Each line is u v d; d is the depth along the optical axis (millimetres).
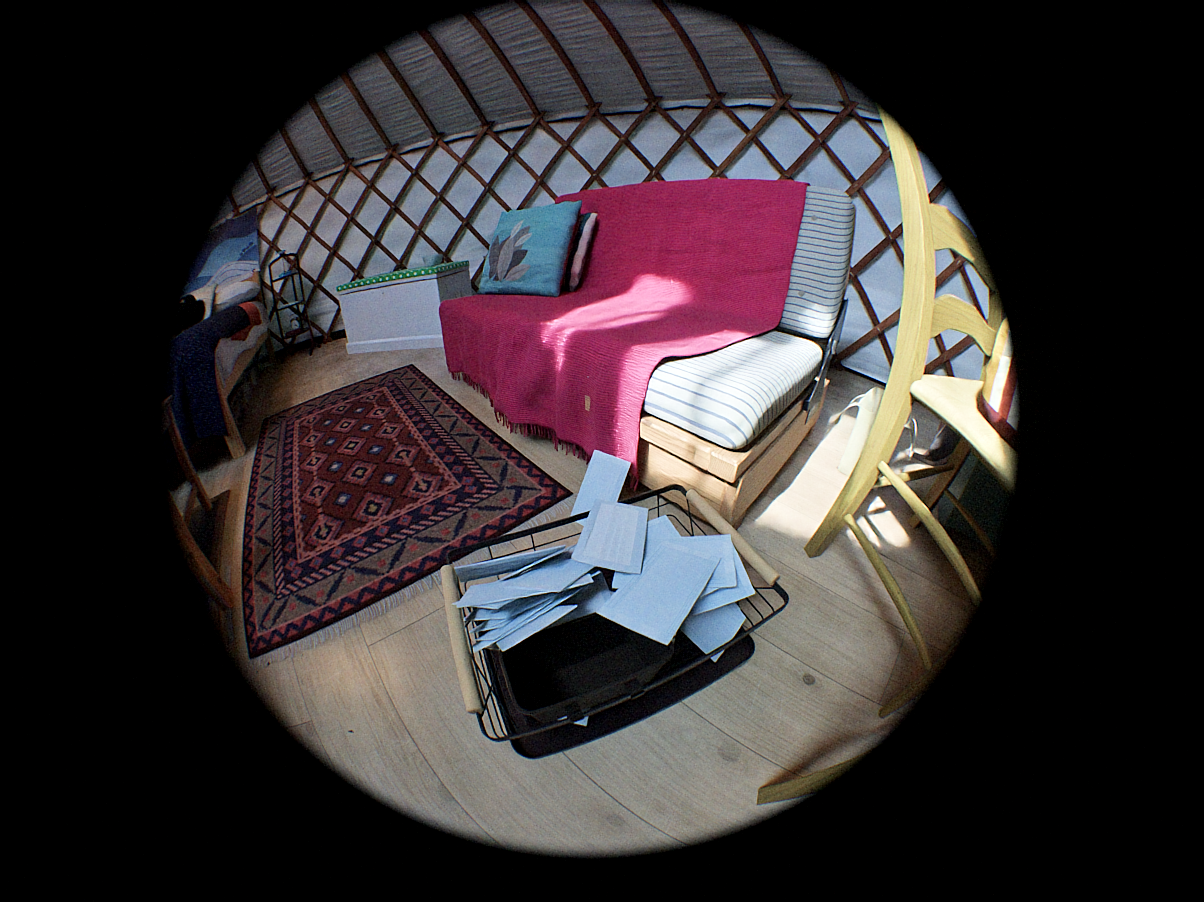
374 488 891
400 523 778
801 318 888
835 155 1167
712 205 1010
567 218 1285
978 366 935
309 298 2325
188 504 540
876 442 470
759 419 563
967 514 474
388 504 836
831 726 328
